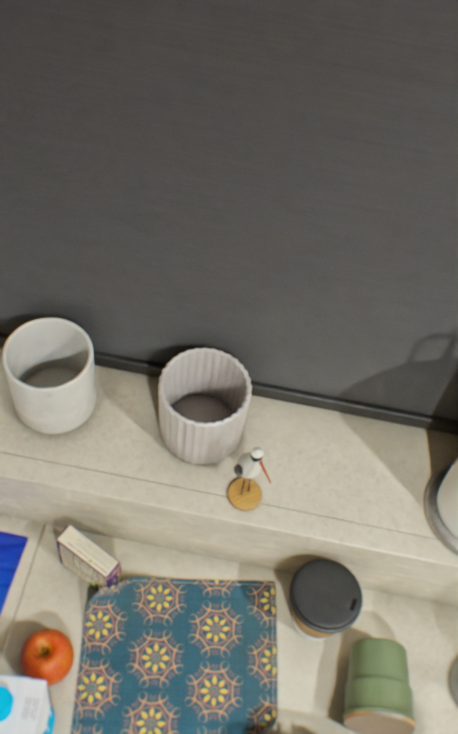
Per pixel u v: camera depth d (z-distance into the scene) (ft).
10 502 3.597
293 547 3.442
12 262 3.181
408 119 2.334
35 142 2.657
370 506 3.343
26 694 2.902
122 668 3.393
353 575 3.347
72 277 3.188
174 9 2.189
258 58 2.264
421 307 2.961
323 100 2.333
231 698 3.356
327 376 3.410
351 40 2.168
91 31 2.292
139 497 3.294
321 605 3.264
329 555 3.440
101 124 2.548
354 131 2.399
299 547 3.431
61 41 2.336
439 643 3.546
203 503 3.299
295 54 2.230
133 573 3.623
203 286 3.085
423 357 3.194
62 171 2.742
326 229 2.735
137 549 3.686
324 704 3.373
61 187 2.802
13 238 3.061
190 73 2.341
